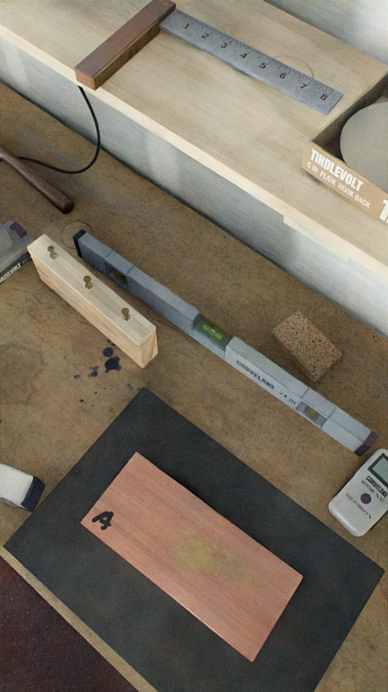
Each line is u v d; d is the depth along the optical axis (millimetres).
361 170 536
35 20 657
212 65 629
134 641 785
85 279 897
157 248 1073
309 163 553
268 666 775
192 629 793
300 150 577
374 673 777
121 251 1068
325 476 892
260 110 600
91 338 989
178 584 794
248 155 573
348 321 1011
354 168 537
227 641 764
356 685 770
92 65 599
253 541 820
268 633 769
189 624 795
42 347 980
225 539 820
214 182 1021
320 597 813
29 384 951
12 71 1213
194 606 782
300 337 964
